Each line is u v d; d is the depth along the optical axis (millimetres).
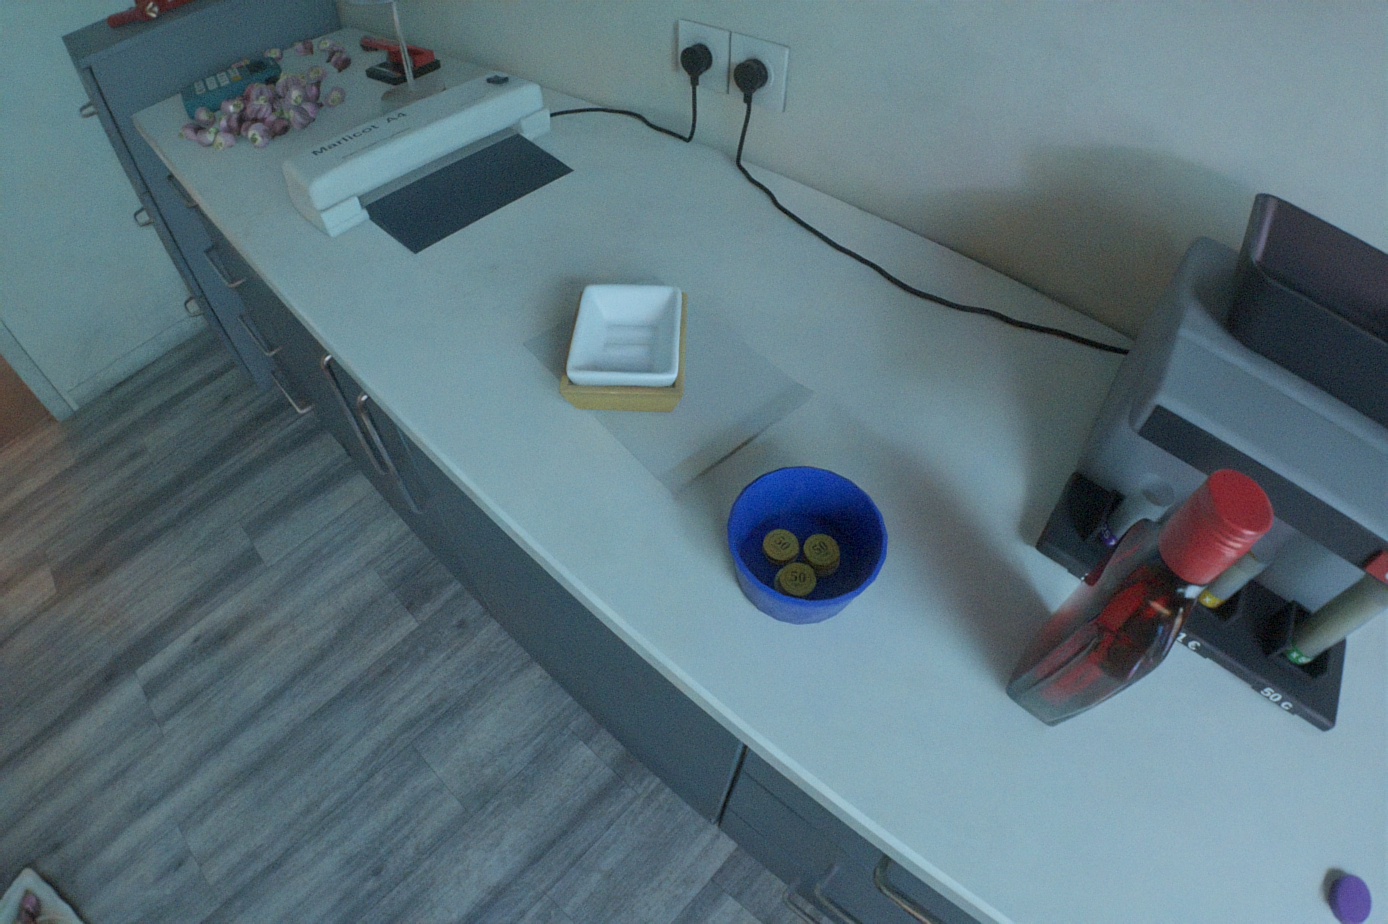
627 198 774
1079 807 322
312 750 1098
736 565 410
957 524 464
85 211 1491
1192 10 422
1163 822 308
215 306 1518
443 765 1099
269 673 1198
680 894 957
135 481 1522
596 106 969
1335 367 306
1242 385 328
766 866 904
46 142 1324
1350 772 306
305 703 1162
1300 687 337
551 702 1193
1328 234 367
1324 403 317
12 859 849
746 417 534
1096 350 595
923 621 413
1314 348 311
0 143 1228
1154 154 510
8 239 1345
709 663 397
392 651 1252
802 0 667
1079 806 322
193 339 1922
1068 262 630
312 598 1324
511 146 841
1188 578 251
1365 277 357
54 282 1498
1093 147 548
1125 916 275
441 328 614
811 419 536
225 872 920
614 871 982
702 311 625
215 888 897
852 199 780
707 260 686
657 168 826
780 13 695
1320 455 290
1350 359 296
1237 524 223
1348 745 318
